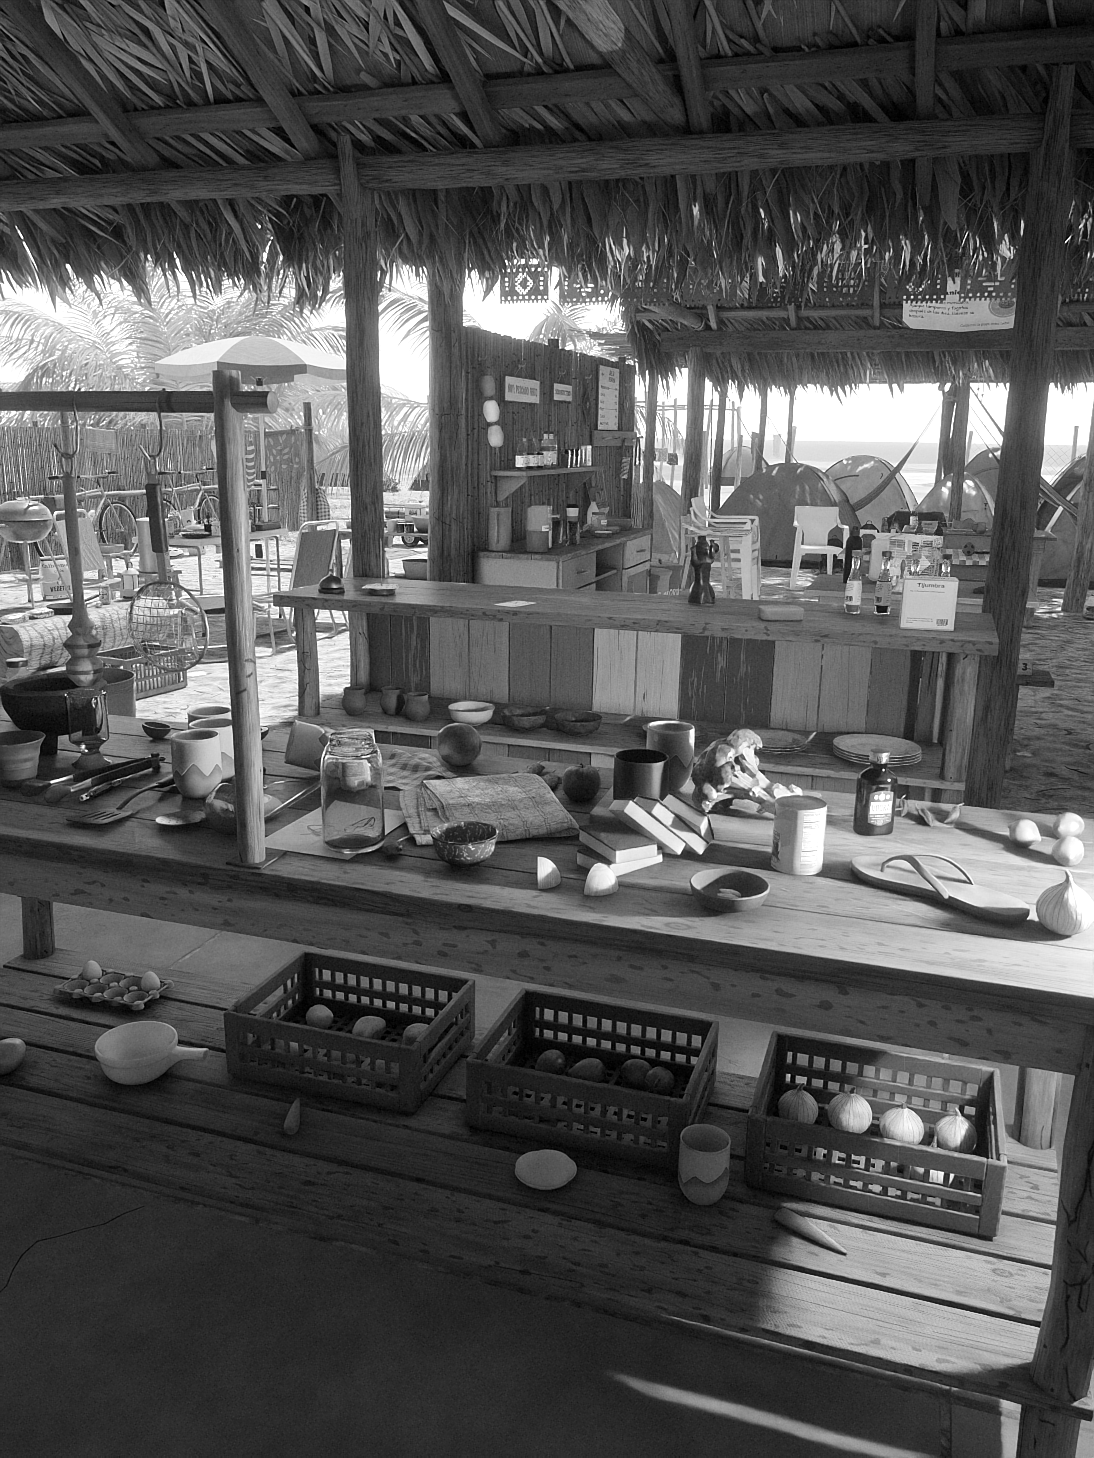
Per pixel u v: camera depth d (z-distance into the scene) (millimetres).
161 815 1919
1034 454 3470
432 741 4130
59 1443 1729
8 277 5226
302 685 3749
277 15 3605
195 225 4527
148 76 4015
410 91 3771
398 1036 2365
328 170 3968
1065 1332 1481
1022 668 5327
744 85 3500
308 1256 2133
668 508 14659
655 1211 1859
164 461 14614
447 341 5387
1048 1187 1931
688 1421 1786
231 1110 2118
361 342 4071
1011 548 3538
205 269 4619
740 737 1850
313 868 1695
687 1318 1656
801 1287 1697
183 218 4499
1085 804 4881
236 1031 2190
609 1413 1799
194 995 2549
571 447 7363
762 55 3420
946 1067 2052
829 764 3303
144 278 4970
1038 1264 1757
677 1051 2219
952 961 1421
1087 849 1820
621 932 1509
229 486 1553
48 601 10216
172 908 1821
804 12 3310
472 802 1908
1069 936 1499
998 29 3244
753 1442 1750
